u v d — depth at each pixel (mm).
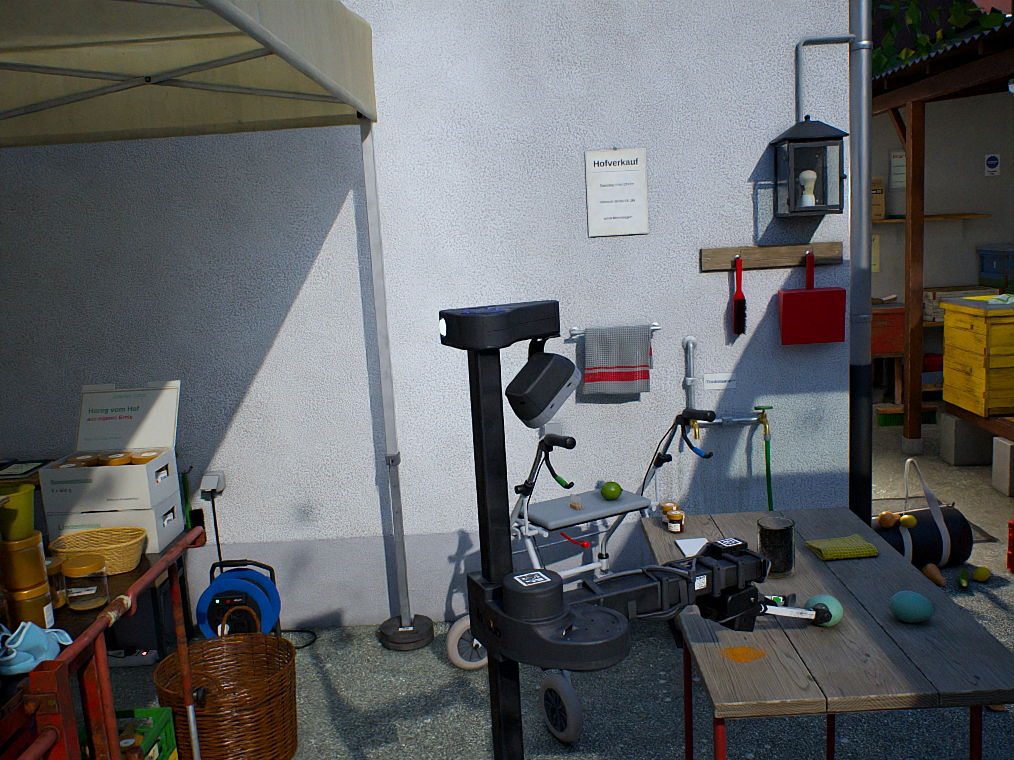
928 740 2712
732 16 3367
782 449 3627
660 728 2867
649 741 2799
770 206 3476
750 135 3435
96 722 1886
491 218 3495
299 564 3717
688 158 3451
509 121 3437
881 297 7583
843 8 3358
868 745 2707
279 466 3662
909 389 5734
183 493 3684
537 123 3437
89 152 3472
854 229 3561
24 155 3477
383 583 3725
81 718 3126
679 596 1466
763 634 1785
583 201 3481
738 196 3472
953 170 7411
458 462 3651
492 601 1354
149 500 2246
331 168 3472
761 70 3397
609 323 3555
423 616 3645
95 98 3300
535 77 3410
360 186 3482
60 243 3529
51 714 1607
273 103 3295
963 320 5284
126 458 2345
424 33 3389
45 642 1670
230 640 2996
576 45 3390
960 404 5379
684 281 3525
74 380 3615
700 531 2387
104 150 3470
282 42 2010
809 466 3637
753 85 3406
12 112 3268
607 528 3677
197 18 3092
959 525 3942
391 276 3535
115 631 3576
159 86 3290
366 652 3507
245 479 3672
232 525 3704
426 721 2989
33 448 3662
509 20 3379
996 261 7268
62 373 3611
